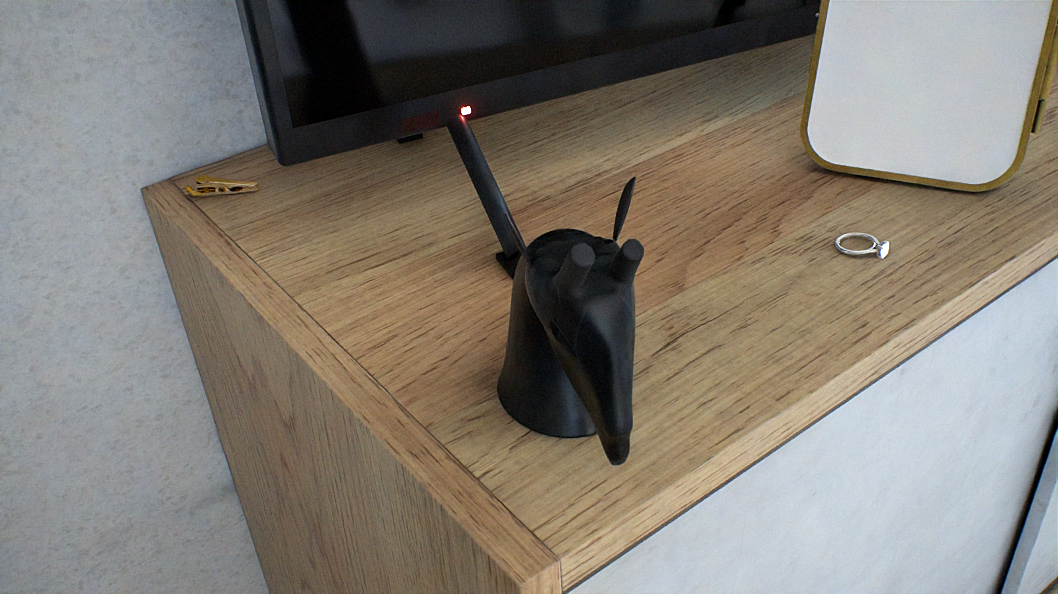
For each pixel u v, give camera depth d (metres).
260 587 0.805
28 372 0.603
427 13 0.486
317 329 0.467
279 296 0.491
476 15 0.498
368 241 0.529
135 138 0.581
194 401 0.687
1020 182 0.545
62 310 0.600
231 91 0.605
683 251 0.506
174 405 0.678
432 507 0.384
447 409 0.418
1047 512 0.765
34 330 0.594
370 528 0.471
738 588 0.517
